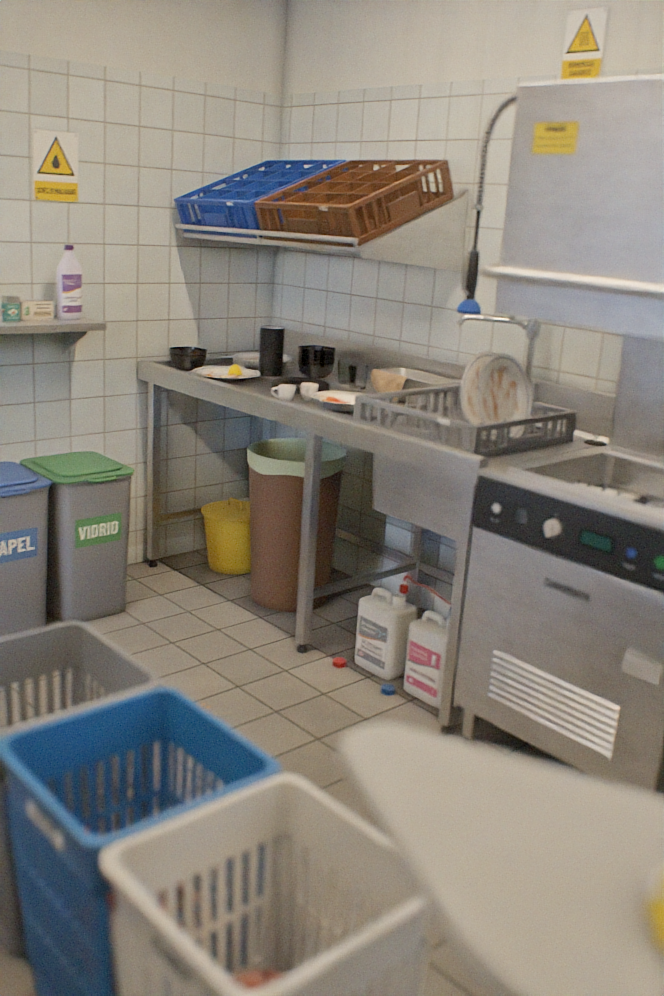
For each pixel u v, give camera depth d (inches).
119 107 137.92
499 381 111.52
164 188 146.42
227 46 147.28
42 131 130.99
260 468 139.13
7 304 127.37
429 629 118.58
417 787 41.84
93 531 133.22
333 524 144.61
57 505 129.49
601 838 38.95
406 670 122.14
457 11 127.48
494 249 129.05
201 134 148.31
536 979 31.20
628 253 83.94
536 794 41.83
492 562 101.35
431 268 138.04
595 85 83.76
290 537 140.86
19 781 62.43
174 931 49.21
